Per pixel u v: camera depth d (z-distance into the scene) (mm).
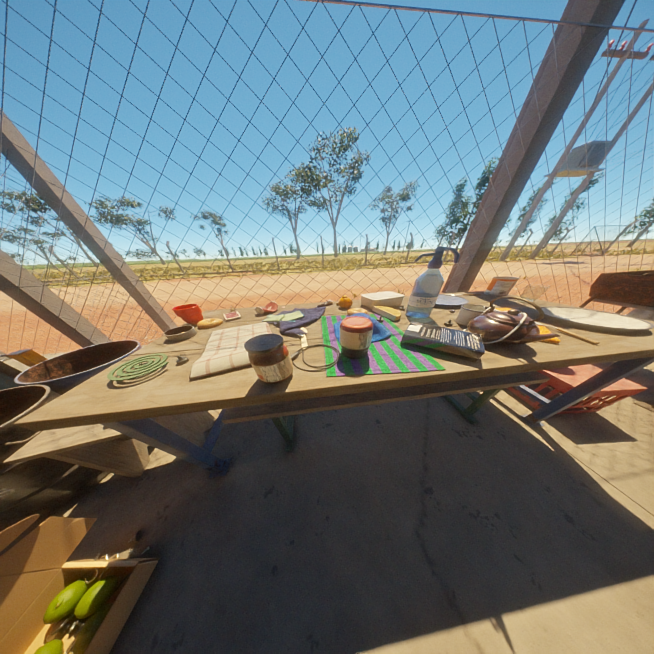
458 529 536
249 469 711
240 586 459
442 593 438
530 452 726
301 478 675
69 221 1024
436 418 889
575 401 687
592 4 507
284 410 570
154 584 467
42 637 406
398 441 790
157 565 496
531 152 698
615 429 800
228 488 655
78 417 293
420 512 574
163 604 440
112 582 452
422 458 722
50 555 433
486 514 564
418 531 536
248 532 548
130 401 318
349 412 944
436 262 523
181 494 644
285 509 594
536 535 519
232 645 390
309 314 698
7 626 373
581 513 557
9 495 520
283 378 333
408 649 378
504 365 369
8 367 817
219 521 574
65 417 291
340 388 339
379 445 777
